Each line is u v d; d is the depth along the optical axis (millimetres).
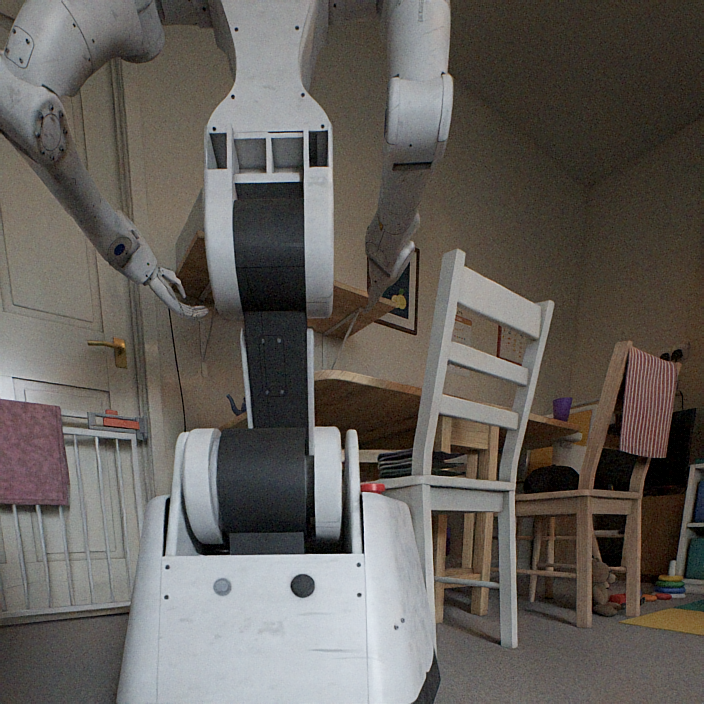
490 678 953
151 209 1525
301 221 640
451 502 1037
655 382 1358
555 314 2846
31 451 1421
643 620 1498
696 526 2062
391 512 586
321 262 658
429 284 2243
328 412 1409
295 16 649
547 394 2931
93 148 1476
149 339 1570
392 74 625
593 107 2290
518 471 2187
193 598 527
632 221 2657
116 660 1126
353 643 518
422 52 598
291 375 778
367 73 1883
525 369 1051
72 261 1496
